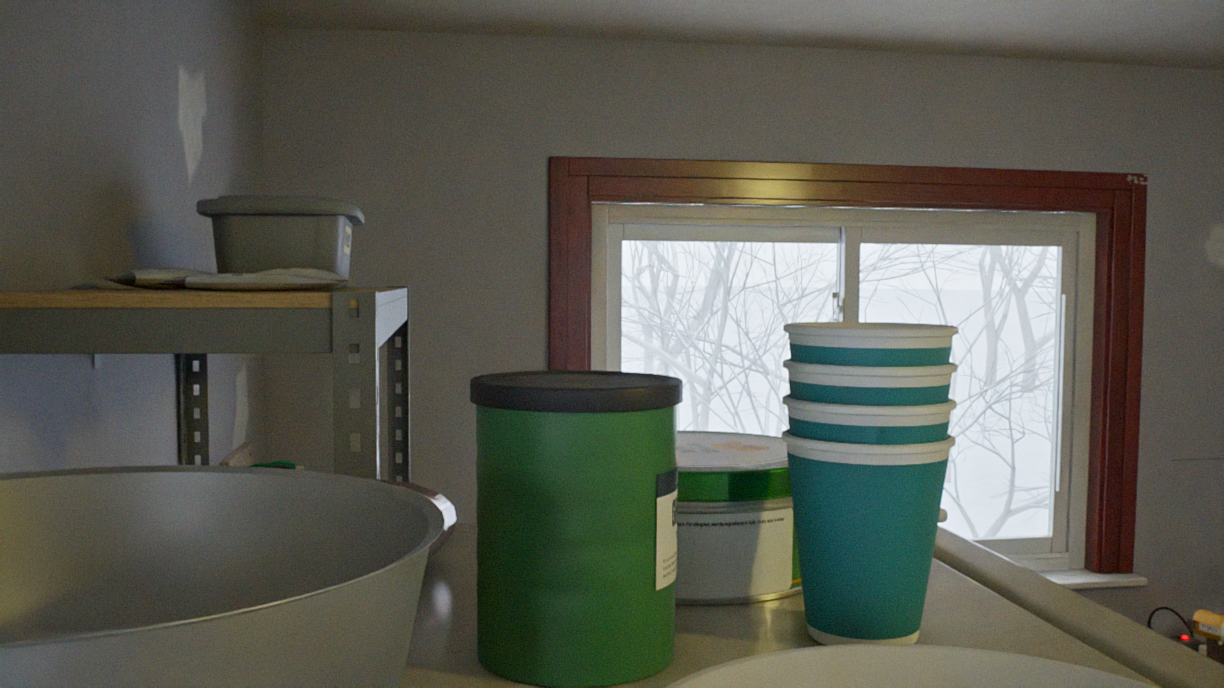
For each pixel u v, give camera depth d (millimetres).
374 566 416
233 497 457
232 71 2174
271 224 1374
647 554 523
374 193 2579
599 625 512
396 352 1801
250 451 2275
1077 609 651
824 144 2737
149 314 906
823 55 2723
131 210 1471
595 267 2725
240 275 1093
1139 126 2865
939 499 564
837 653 479
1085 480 2964
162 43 1627
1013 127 2811
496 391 515
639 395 510
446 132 2596
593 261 2723
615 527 512
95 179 1315
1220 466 2965
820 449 551
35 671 240
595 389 502
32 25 1102
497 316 2641
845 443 546
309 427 2589
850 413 542
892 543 551
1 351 890
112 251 1386
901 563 554
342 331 929
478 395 527
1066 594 683
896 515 548
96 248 1321
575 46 2629
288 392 2577
